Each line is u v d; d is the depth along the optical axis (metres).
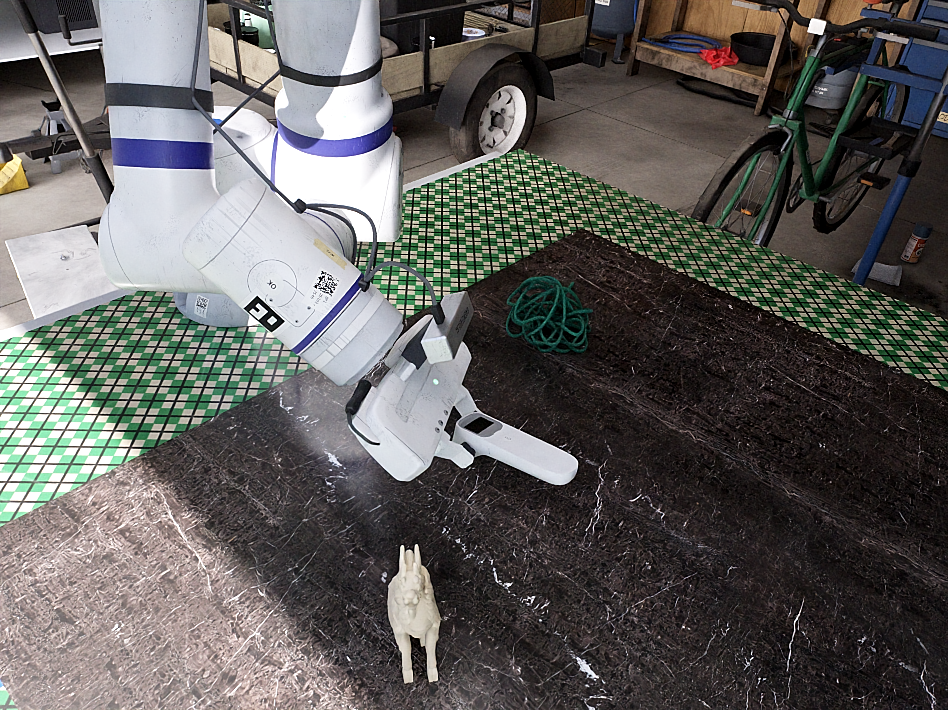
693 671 0.741
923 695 0.737
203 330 1.138
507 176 1.661
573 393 1.072
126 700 0.684
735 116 4.516
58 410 0.981
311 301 0.663
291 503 0.878
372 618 0.765
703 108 4.599
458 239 1.417
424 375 0.742
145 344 1.102
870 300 1.331
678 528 0.885
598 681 0.726
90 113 3.914
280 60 0.927
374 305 0.692
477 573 0.816
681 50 4.791
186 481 0.896
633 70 5.026
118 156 0.746
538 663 0.737
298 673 0.714
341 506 0.879
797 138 2.345
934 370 1.173
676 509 0.908
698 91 4.813
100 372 1.046
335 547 0.832
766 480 0.957
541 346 1.146
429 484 0.915
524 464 0.701
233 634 0.742
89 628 0.738
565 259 1.379
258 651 0.729
